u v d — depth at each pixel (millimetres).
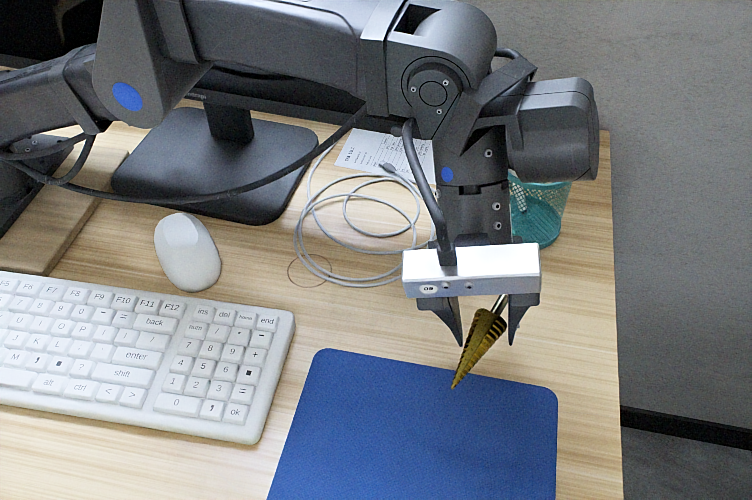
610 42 792
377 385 605
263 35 466
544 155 458
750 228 950
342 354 628
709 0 734
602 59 810
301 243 727
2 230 722
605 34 786
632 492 1289
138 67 497
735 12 737
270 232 745
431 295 443
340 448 564
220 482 549
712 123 841
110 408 582
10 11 721
